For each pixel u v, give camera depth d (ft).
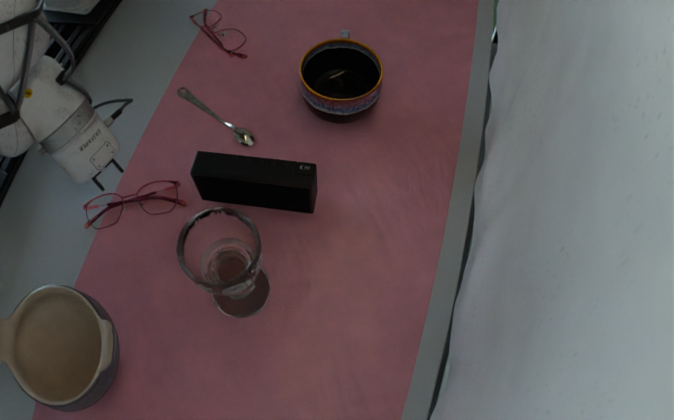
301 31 2.476
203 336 1.848
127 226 2.044
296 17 2.521
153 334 1.852
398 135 2.199
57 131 1.700
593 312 0.680
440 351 1.807
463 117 2.236
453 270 1.938
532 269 1.070
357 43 2.127
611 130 0.732
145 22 2.559
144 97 2.331
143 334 1.852
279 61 2.392
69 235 2.035
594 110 0.825
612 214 0.705
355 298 1.900
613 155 0.723
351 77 2.271
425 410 1.716
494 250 1.454
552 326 0.862
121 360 1.807
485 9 2.550
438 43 2.430
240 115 2.262
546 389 0.756
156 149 2.199
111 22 2.580
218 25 2.515
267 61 2.394
